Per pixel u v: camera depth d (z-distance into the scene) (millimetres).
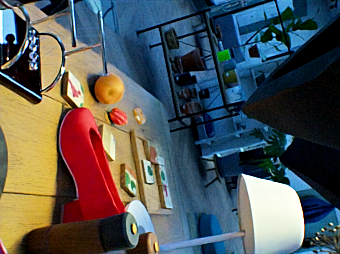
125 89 1218
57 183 758
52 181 744
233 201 7403
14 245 610
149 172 1176
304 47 69
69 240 614
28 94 718
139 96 1324
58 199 748
